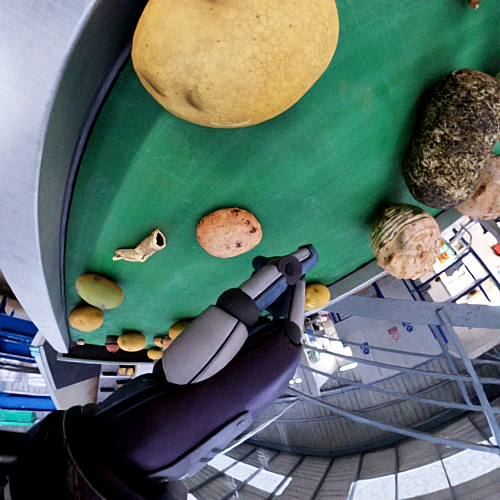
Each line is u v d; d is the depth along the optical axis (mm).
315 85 97
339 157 156
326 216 229
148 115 89
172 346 50
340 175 175
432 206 150
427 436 517
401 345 2615
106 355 653
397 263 191
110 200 128
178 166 128
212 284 304
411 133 139
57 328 223
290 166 155
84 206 121
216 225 175
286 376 55
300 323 68
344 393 5076
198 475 3577
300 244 269
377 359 2811
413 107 112
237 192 165
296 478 3196
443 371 3251
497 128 56
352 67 85
